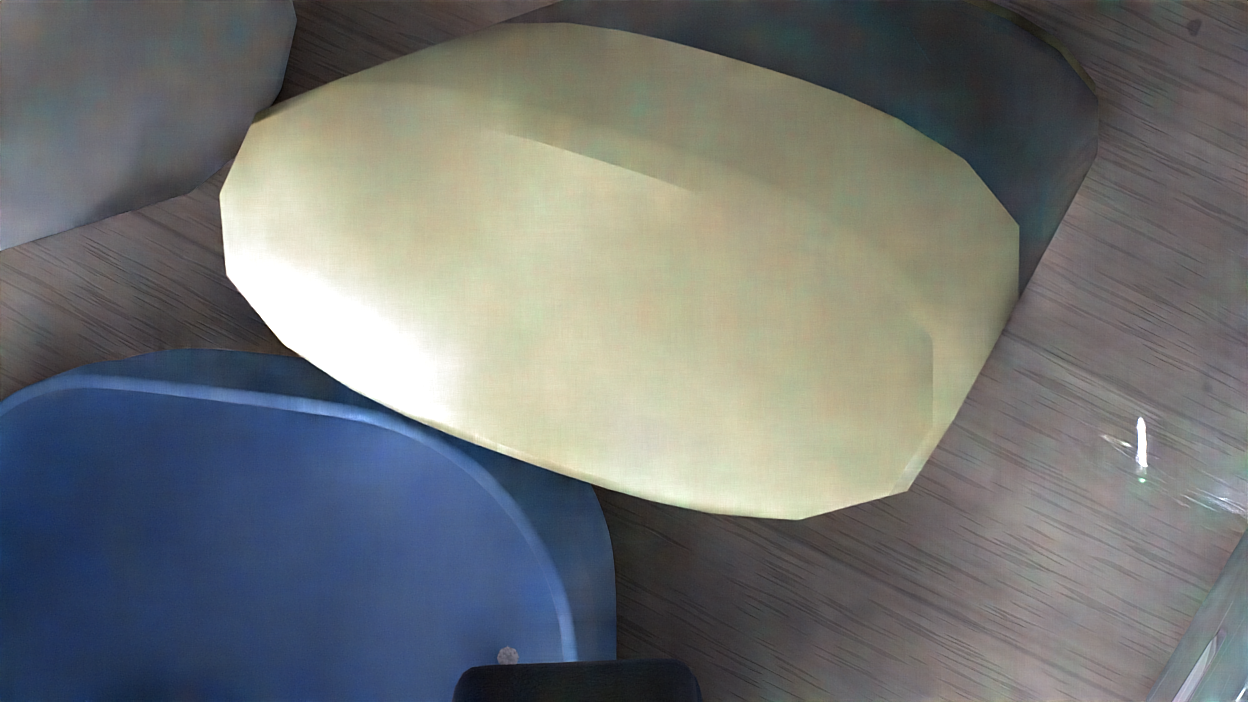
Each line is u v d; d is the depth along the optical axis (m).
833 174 0.166
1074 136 0.231
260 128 0.167
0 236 0.256
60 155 0.251
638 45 0.191
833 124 0.180
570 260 0.160
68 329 0.329
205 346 0.322
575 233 0.160
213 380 0.272
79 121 0.251
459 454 0.260
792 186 0.159
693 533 0.303
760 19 0.215
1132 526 0.282
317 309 0.169
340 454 0.312
